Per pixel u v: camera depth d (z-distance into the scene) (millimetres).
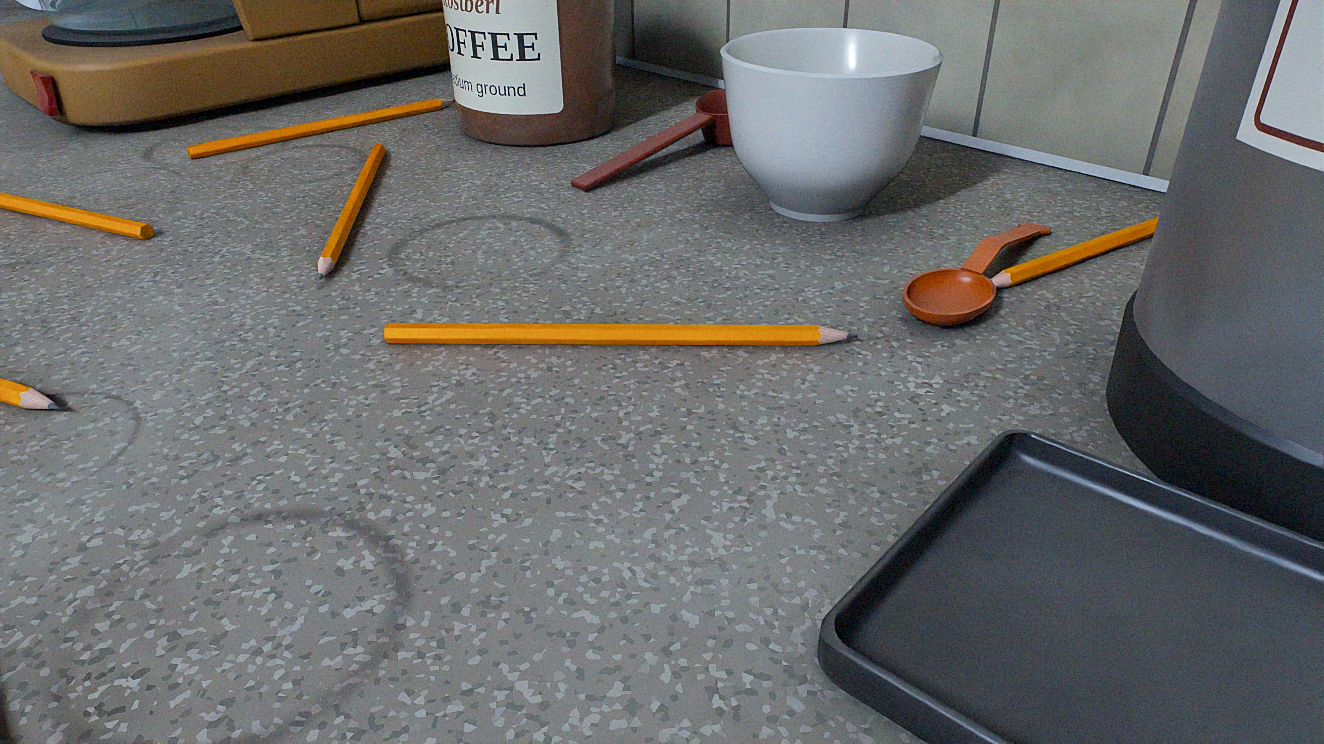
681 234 435
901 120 406
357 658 216
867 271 397
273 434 295
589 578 238
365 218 456
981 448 285
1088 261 404
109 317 367
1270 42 217
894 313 363
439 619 226
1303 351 223
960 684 203
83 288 390
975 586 229
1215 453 249
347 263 409
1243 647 211
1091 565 235
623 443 289
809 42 472
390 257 415
